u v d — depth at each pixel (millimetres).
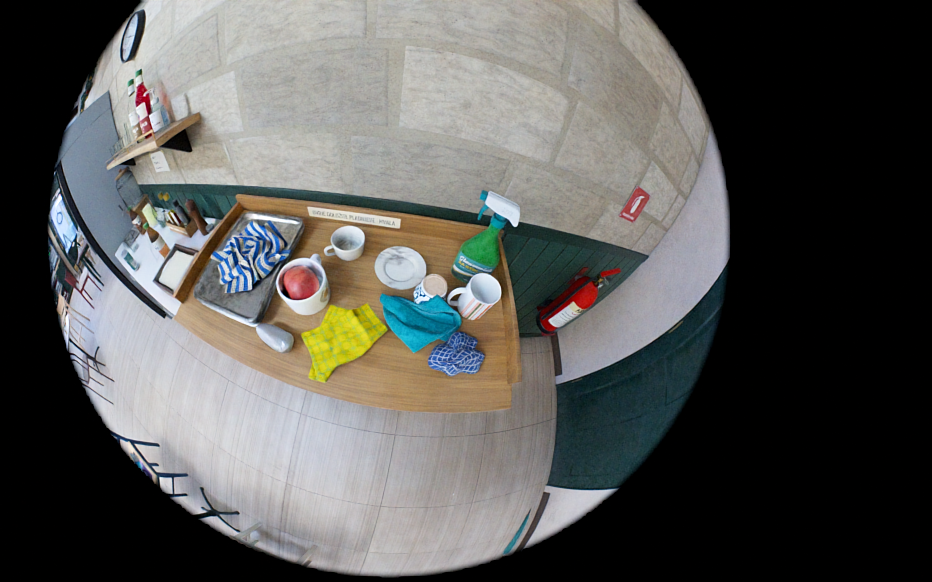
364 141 497
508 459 693
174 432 448
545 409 915
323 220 686
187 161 582
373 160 534
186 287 440
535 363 1195
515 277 804
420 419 986
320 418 947
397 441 879
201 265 509
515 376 345
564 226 567
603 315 829
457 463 741
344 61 351
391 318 462
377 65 354
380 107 427
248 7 209
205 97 393
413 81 373
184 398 731
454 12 238
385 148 504
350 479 657
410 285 532
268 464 619
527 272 769
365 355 418
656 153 240
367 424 953
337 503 493
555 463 505
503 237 654
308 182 613
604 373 626
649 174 303
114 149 403
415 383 379
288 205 658
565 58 232
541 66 272
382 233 667
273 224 631
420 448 842
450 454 797
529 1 161
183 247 595
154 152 542
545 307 881
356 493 577
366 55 338
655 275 455
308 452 762
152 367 754
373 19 274
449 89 372
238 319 407
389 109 429
